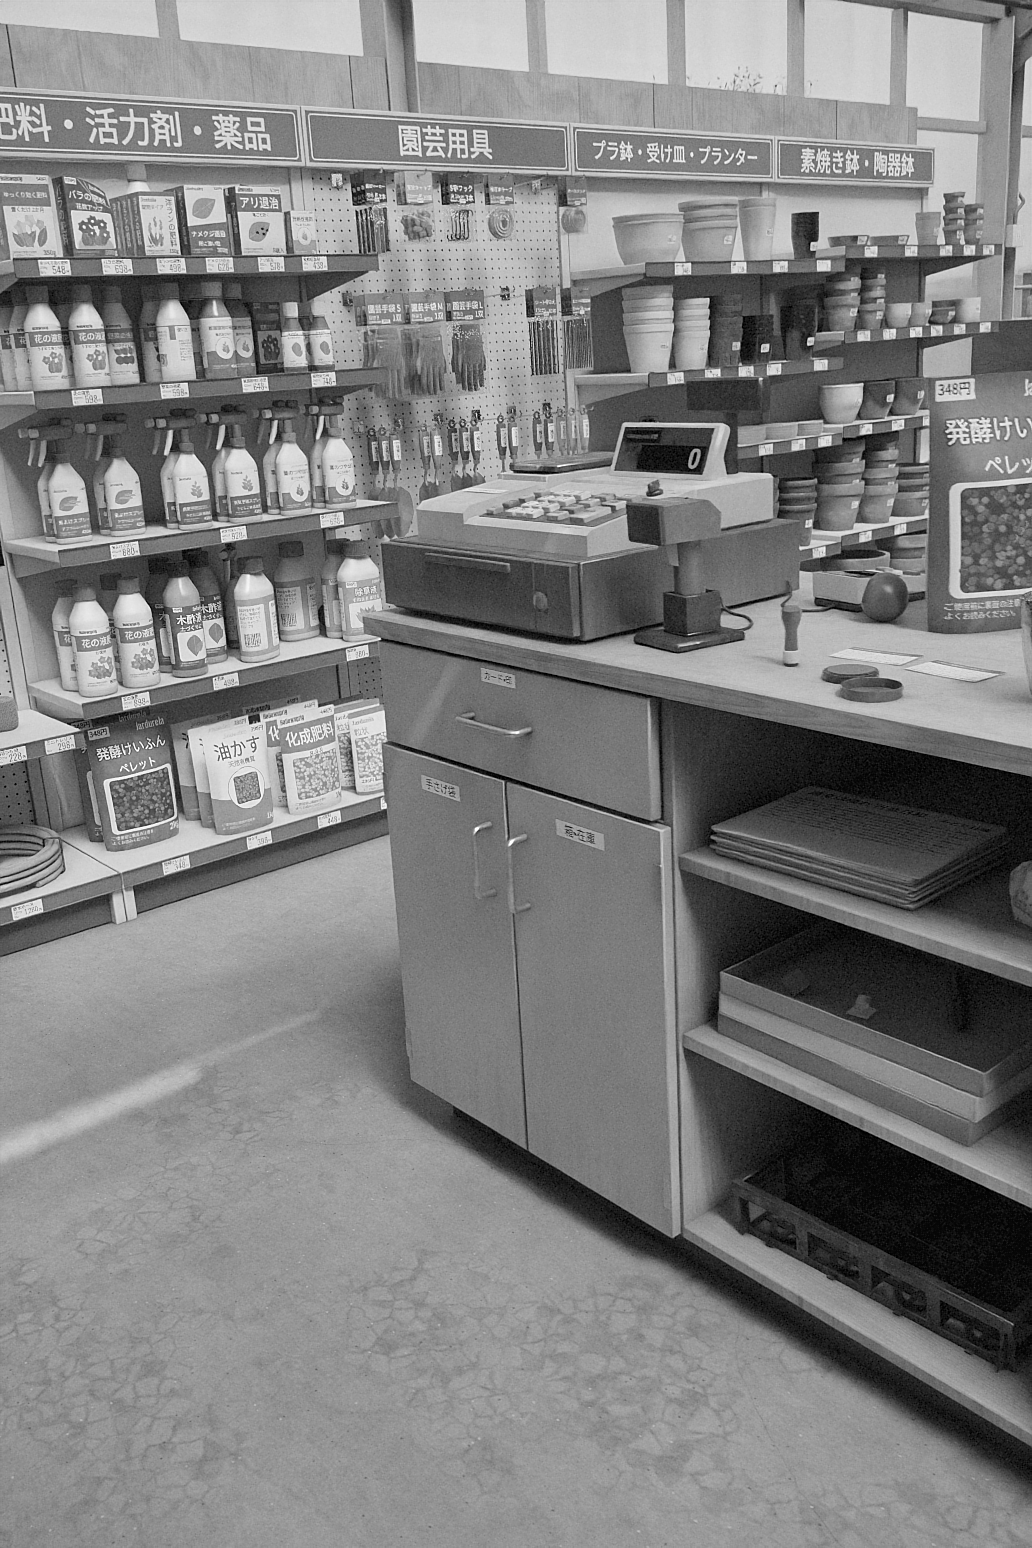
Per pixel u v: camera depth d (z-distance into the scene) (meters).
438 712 1.951
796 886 1.562
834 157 4.739
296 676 3.814
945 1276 1.691
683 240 4.182
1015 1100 1.519
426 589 1.940
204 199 3.073
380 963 2.892
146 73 3.311
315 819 3.454
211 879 3.329
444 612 1.920
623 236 4.013
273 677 3.391
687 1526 1.491
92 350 2.981
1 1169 2.230
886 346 5.176
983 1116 1.472
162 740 3.317
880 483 4.879
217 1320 1.852
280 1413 1.683
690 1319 1.801
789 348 4.485
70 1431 1.674
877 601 1.749
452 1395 1.695
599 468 2.066
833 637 1.706
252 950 2.992
